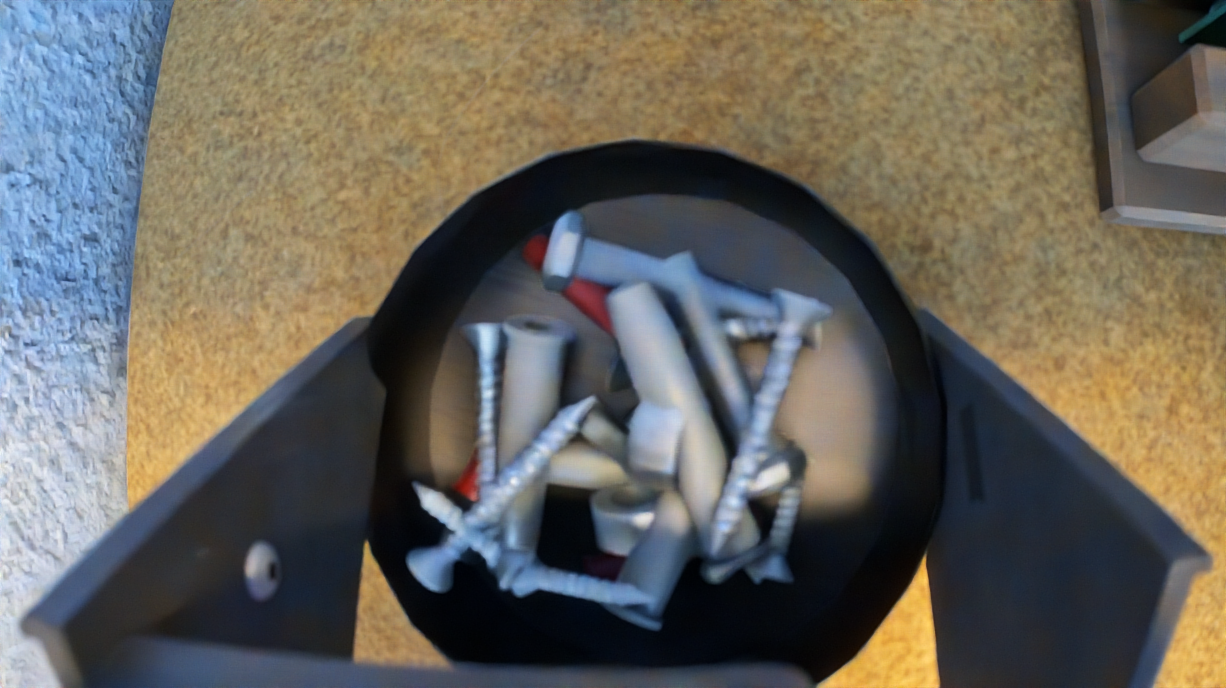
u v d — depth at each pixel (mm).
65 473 209
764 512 128
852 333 126
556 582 107
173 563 59
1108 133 148
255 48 195
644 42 176
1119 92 145
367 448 111
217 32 198
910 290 165
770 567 110
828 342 127
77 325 214
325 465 95
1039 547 72
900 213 166
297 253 191
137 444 201
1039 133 160
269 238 193
